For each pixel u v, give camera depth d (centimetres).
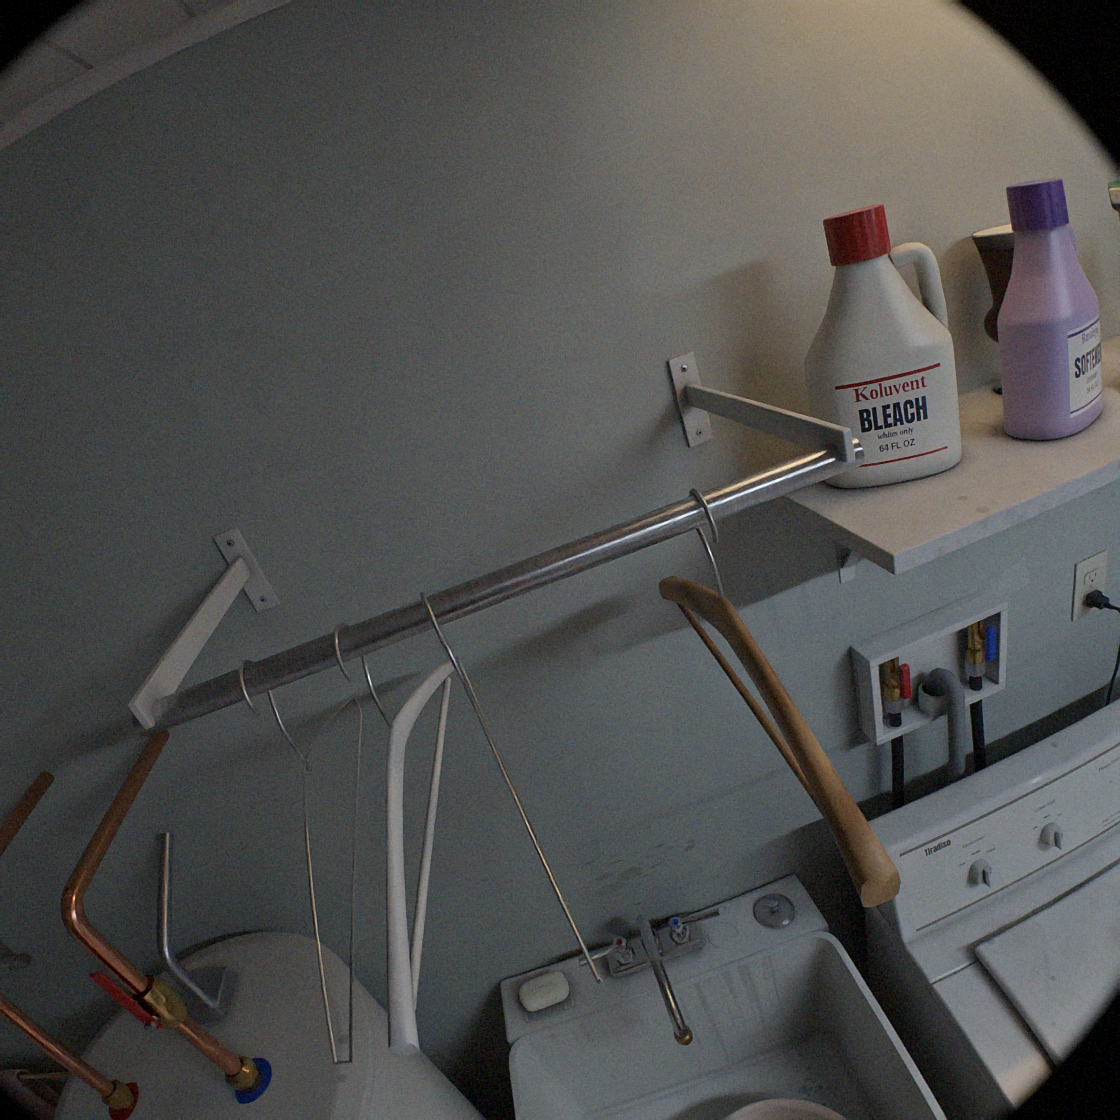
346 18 54.6
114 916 95.0
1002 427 65.8
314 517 74.0
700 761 96.9
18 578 71.8
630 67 59.6
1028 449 59.6
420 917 43.9
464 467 74.0
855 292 57.0
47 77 48.1
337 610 79.1
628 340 70.8
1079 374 56.0
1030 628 96.3
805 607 88.2
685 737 94.6
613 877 104.7
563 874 102.8
